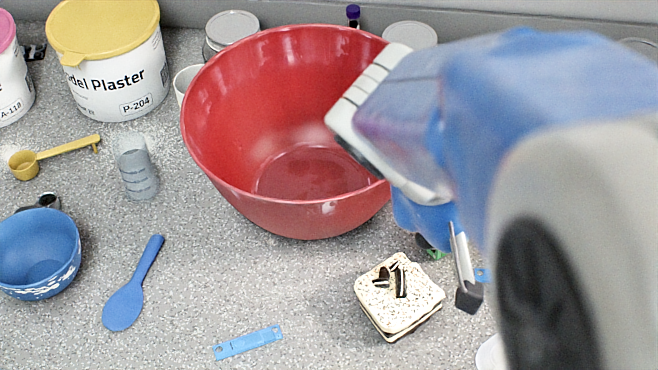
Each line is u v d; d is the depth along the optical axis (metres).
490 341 0.873
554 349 0.179
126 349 0.883
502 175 0.202
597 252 0.154
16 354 0.883
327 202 0.825
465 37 1.184
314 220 0.860
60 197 1.031
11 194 1.037
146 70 1.077
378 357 0.867
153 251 0.957
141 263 0.946
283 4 1.186
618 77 0.245
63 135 1.104
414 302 0.863
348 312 0.906
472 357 0.863
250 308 0.913
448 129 0.282
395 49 0.514
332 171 1.036
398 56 0.509
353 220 0.891
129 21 1.058
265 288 0.930
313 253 0.960
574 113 0.223
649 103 0.223
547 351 0.180
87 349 0.885
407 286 0.875
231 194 0.855
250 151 1.036
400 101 0.375
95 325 0.905
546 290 0.180
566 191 0.165
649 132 0.172
